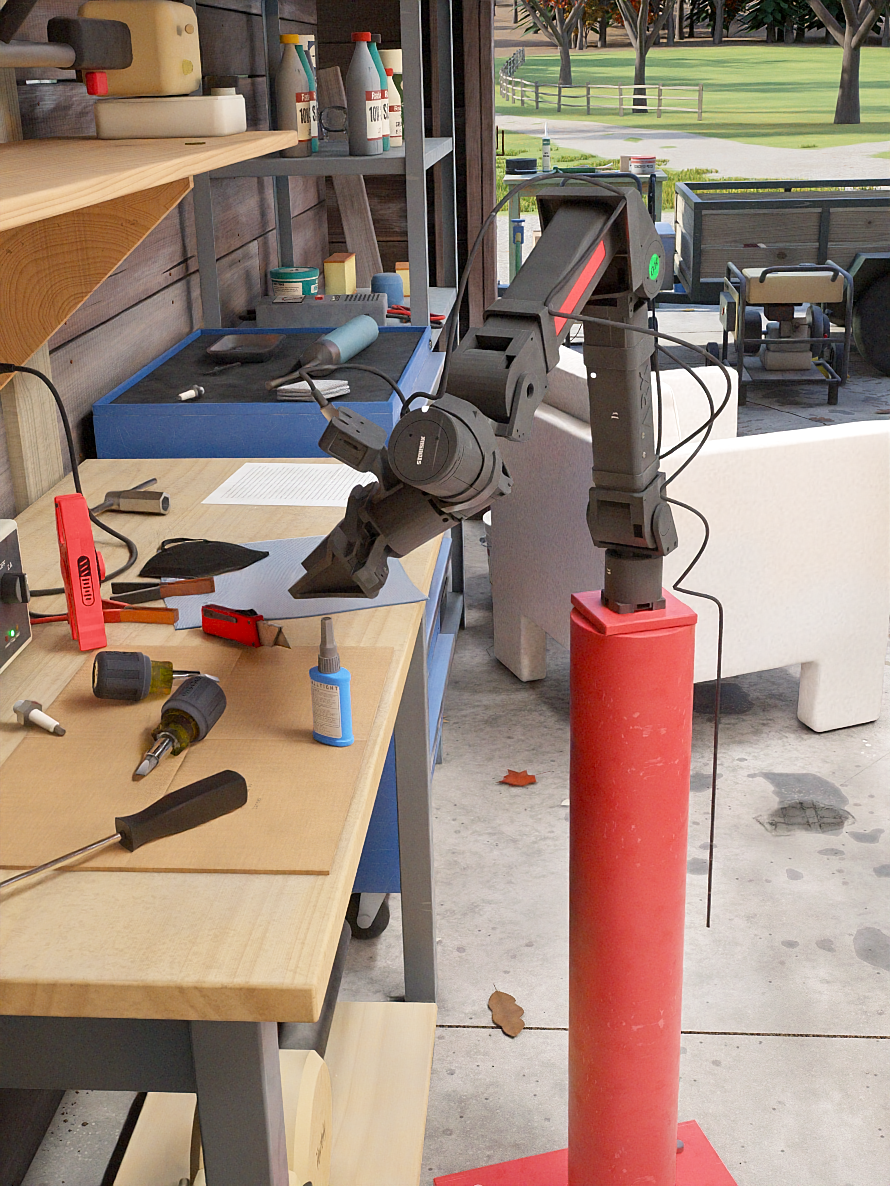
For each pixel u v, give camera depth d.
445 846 2.825
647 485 1.467
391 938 2.529
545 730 3.308
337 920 0.980
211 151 1.513
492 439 1.129
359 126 2.774
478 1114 2.098
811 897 2.620
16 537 1.391
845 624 3.164
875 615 3.187
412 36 2.647
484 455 1.120
